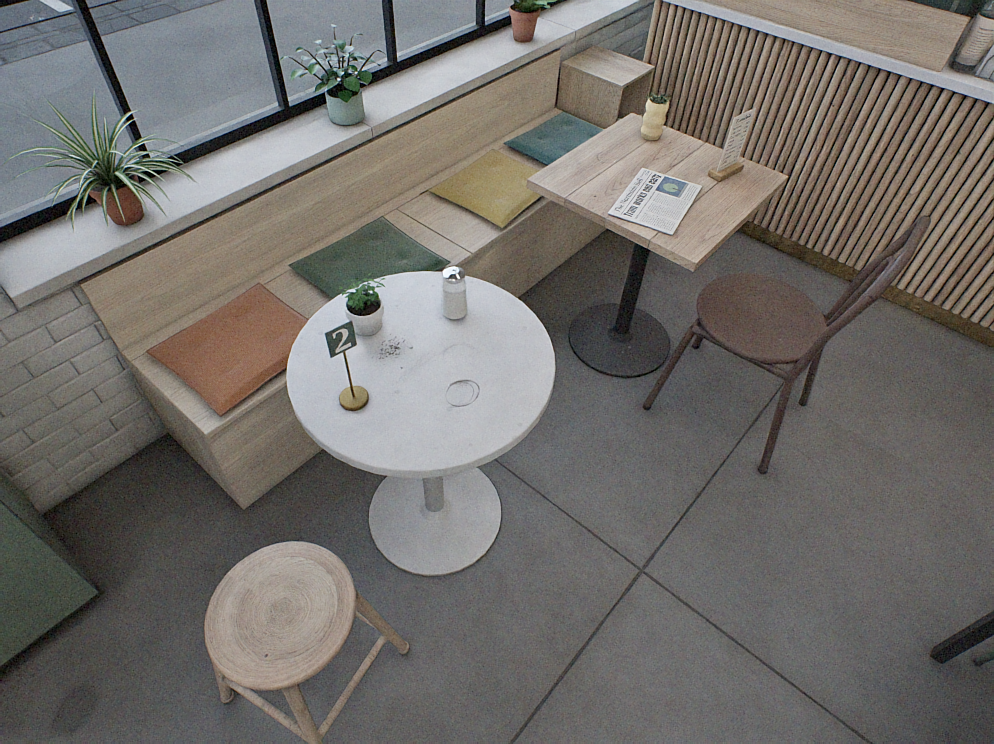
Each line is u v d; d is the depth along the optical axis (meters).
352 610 1.385
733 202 1.946
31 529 1.495
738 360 2.525
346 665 1.733
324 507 2.044
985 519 2.089
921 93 2.249
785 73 2.508
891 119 2.360
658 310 2.702
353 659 1.744
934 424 2.343
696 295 2.772
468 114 2.519
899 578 1.946
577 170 2.037
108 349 1.871
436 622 1.816
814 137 2.576
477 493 2.073
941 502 2.126
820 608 1.877
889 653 1.798
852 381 2.470
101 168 1.671
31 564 1.522
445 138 2.488
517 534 2.003
